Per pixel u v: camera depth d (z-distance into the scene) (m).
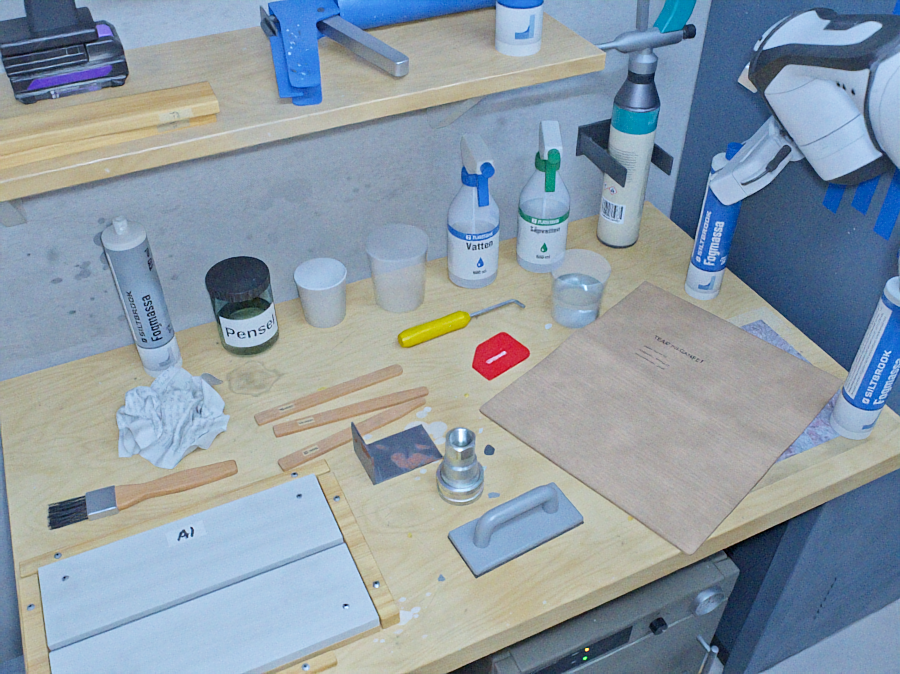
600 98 1.265
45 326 1.101
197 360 1.145
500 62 0.902
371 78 0.874
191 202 1.083
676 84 1.312
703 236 1.176
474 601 0.874
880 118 0.658
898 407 1.191
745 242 1.321
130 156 0.764
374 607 0.855
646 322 1.194
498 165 1.260
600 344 1.146
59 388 1.105
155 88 0.860
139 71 0.890
